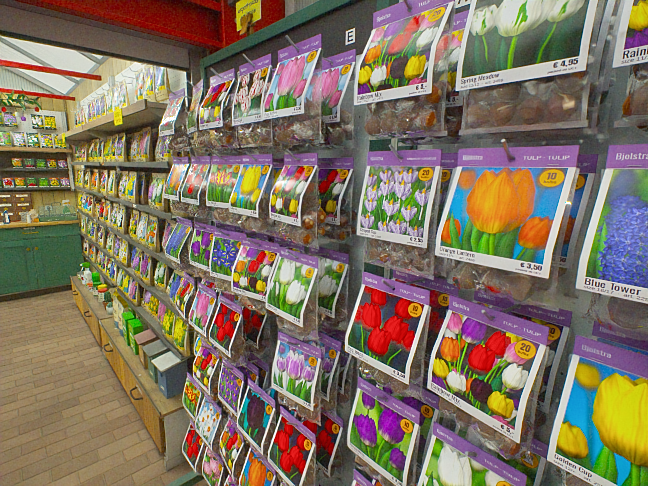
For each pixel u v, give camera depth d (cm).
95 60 303.2
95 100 324.4
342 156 90.3
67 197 477.7
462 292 70.7
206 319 121.9
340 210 87.8
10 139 419.7
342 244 94.2
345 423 102.7
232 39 152.0
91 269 471.9
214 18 150.6
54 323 360.8
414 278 71.7
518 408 45.9
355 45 83.0
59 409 234.8
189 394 149.4
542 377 53.0
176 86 184.4
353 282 93.2
